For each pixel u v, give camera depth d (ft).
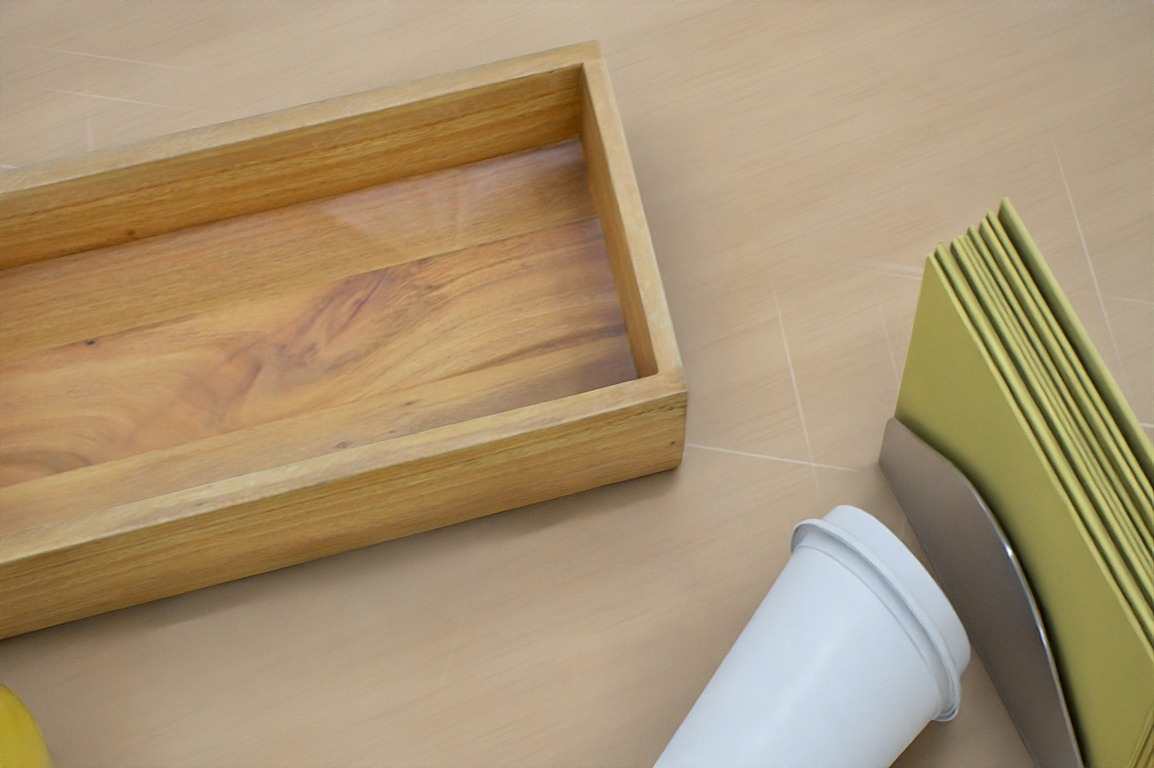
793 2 3.360
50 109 3.264
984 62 3.311
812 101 3.277
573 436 2.862
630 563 2.940
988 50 3.321
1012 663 2.783
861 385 3.063
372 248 3.114
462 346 3.043
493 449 2.836
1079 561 2.560
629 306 3.014
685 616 2.906
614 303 3.076
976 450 2.738
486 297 3.078
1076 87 3.291
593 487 2.968
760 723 2.604
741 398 3.052
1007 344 2.643
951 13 3.352
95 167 3.004
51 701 2.849
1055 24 3.343
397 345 3.043
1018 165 3.228
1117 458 2.568
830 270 3.146
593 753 2.821
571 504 2.978
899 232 3.175
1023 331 2.669
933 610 2.644
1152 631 2.470
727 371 3.072
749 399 3.052
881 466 3.000
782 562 2.942
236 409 2.997
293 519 2.838
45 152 3.230
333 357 3.034
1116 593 2.499
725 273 3.143
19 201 3.004
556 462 2.898
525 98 3.112
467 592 2.920
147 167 3.017
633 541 2.954
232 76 3.293
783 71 3.302
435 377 3.020
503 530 2.961
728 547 2.951
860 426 3.034
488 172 3.174
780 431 3.030
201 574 2.878
